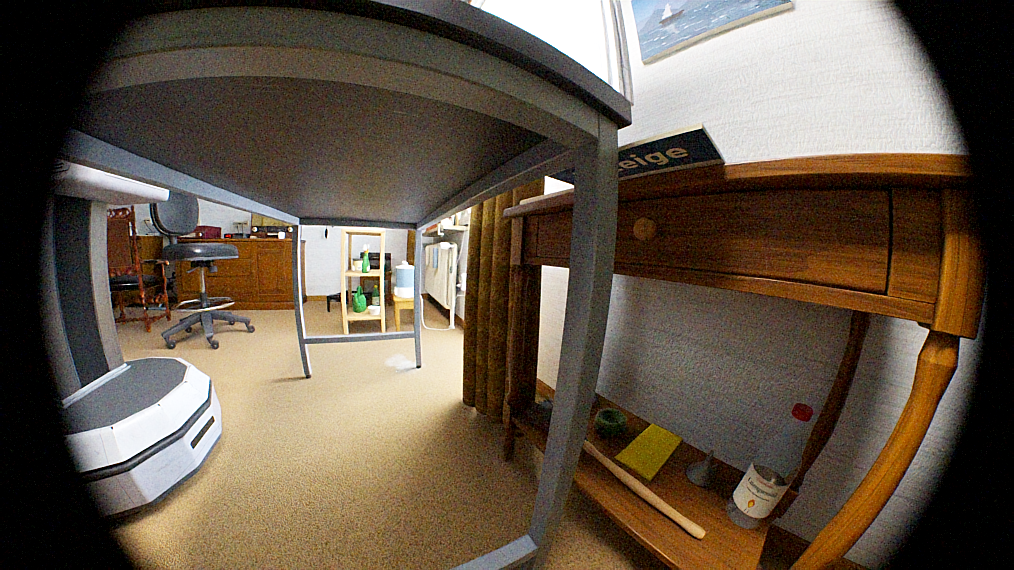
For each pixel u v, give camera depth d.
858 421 0.152
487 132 0.225
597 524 0.401
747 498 0.207
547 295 1.010
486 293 0.746
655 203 0.273
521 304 0.571
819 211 0.115
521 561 0.219
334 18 0.065
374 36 0.079
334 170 0.313
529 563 0.251
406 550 0.309
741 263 0.187
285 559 0.189
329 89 0.128
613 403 0.655
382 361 1.196
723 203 0.199
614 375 0.706
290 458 0.446
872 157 0.057
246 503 0.255
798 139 0.254
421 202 0.592
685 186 0.217
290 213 0.666
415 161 0.306
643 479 0.362
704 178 0.195
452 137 0.237
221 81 0.073
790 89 0.235
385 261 2.371
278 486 0.345
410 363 1.223
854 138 0.155
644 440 0.475
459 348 1.514
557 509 0.228
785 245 0.147
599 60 0.199
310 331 1.431
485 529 0.393
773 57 0.237
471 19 0.093
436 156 0.291
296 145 0.207
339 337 0.950
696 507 0.267
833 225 0.106
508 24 0.105
